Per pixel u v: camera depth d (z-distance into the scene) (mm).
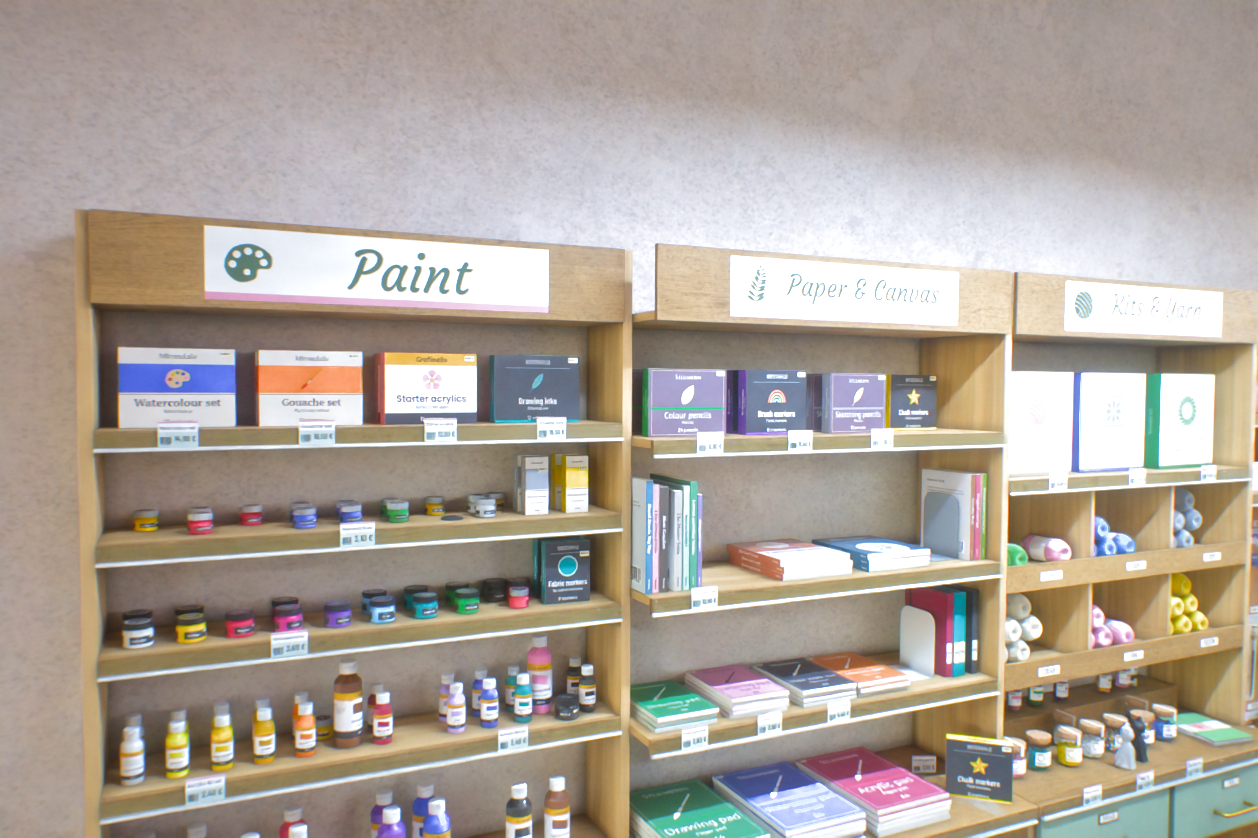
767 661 2319
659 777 2199
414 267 1702
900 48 2434
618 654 1940
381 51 1868
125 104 1679
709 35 2188
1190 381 2628
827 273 1979
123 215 1499
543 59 2015
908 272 2074
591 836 2007
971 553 2260
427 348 1923
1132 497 2636
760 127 2259
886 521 2465
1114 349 2822
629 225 2118
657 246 1804
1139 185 2853
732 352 2240
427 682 1950
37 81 1620
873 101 2403
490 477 1992
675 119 2158
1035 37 2641
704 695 2075
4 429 1619
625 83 2100
